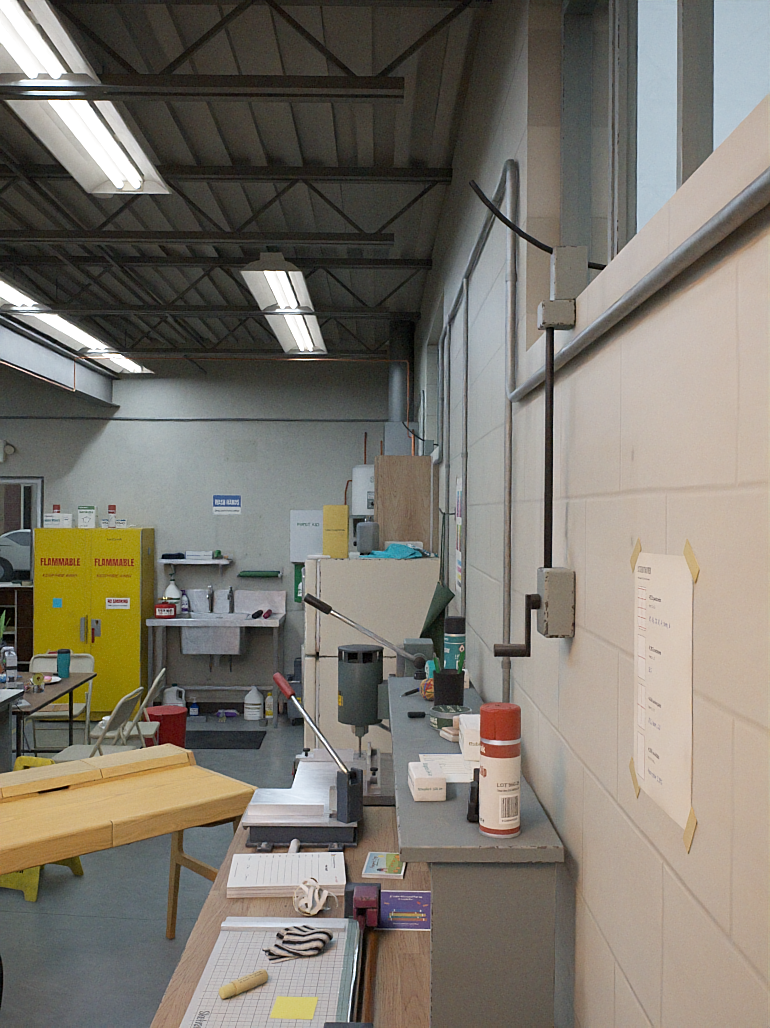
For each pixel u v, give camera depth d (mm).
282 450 8553
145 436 8539
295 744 7436
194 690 8556
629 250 1217
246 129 3754
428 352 6263
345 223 5107
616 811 1261
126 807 3350
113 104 2792
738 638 842
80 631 8058
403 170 4160
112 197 4582
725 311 879
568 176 2028
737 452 848
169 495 8544
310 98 2726
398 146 3919
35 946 3947
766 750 779
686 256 920
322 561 4203
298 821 2582
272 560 8557
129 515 8542
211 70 3337
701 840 932
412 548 4363
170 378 8539
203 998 1730
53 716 6349
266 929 2012
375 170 4159
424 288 6578
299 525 8408
